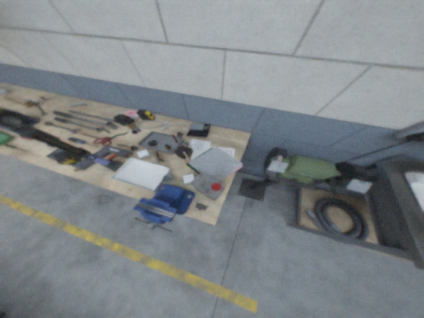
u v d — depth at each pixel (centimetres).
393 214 55.7
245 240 114.2
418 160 57.6
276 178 69.8
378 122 49.1
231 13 33.3
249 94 54.0
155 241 113.2
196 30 38.8
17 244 110.9
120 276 99.4
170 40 43.4
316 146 72.6
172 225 120.8
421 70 33.2
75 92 93.8
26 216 124.2
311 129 61.9
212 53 43.5
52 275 99.4
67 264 103.4
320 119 55.3
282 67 41.4
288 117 59.2
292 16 30.8
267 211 129.1
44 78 88.3
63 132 76.6
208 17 35.3
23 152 67.4
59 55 64.4
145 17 39.4
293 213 128.2
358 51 33.1
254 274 100.9
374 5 26.4
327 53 35.2
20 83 106.0
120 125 80.9
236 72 47.1
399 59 32.3
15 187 141.6
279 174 68.2
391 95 39.9
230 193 139.9
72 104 91.0
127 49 50.9
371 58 33.6
